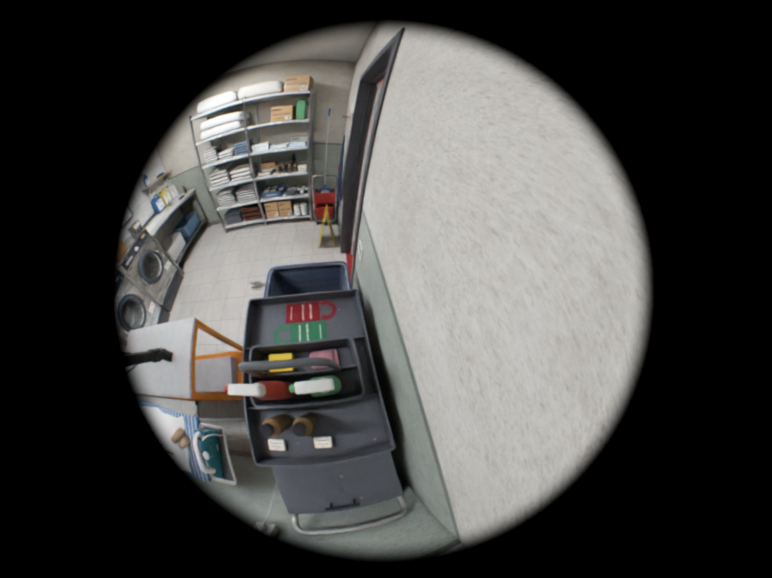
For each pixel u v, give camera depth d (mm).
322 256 2135
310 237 2294
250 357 398
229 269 1656
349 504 265
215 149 925
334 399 419
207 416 712
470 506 113
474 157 139
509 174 107
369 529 176
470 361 191
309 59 559
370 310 746
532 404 97
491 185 131
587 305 61
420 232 286
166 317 928
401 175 322
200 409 710
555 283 88
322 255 2145
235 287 1558
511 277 132
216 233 1919
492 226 144
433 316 275
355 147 1104
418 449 346
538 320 105
